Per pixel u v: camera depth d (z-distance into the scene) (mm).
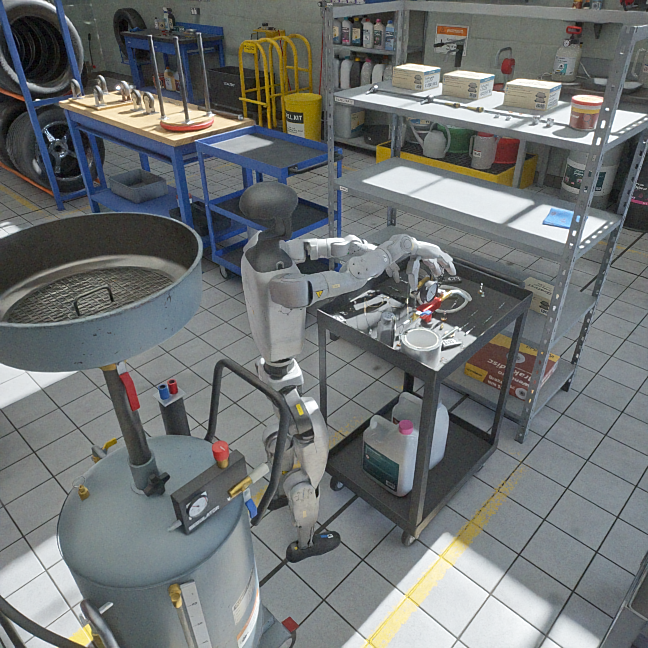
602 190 4233
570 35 4297
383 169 2643
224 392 2664
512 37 4606
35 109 4395
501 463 2273
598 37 4166
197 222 3856
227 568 1169
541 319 2230
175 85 7682
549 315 2003
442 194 2362
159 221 1008
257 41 5786
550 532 2001
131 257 1058
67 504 1174
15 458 2330
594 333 3032
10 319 905
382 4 2330
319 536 1952
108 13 8771
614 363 2811
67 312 910
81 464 2298
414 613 1763
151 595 1064
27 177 4882
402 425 1847
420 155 4922
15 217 4488
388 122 5852
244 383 2717
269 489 1298
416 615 1758
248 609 1335
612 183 4263
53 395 2661
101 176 4736
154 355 2917
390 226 3002
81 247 1034
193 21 7394
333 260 2724
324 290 1325
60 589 1845
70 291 968
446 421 1989
